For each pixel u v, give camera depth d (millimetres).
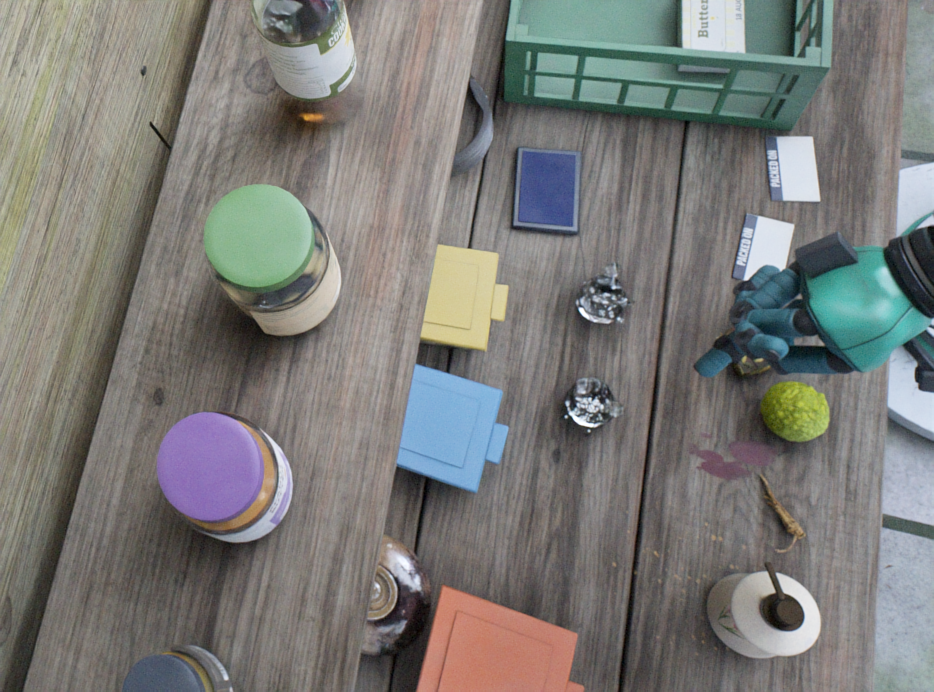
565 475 1204
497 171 1355
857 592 1087
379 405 814
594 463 1200
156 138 997
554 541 1183
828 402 1157
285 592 783
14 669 867
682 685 1100
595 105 1333
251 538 776
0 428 781
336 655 758
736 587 1018
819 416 1110
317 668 759
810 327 792
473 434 1186
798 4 1298
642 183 1299
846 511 1116
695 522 1151
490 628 1090
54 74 769
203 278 892
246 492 711
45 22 750
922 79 2046
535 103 1369
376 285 849
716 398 1189
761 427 1166
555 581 1168
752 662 1091
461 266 1257
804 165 1251
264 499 739
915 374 818
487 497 1218
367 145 895
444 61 903
